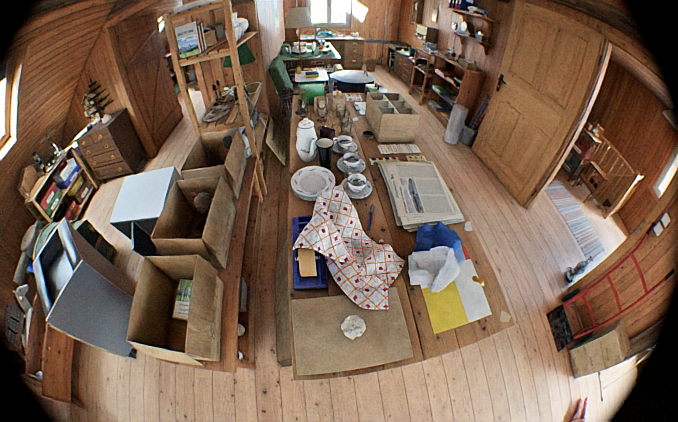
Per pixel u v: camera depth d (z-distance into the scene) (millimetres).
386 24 4320
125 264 1502
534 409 689
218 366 768
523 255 1590
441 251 779
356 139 1336
